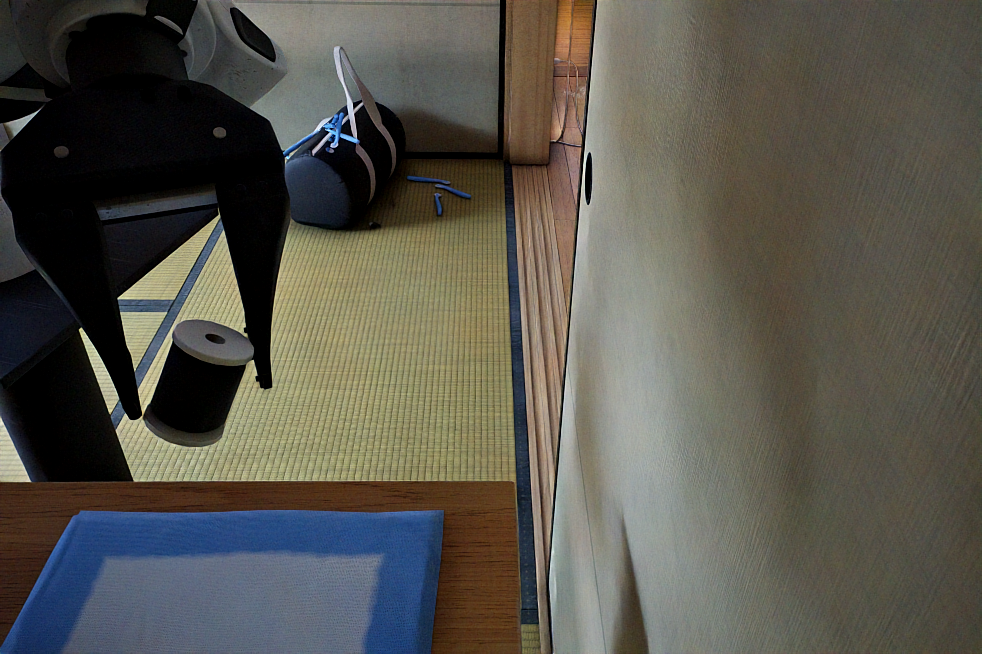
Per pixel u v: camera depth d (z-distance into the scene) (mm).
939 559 207
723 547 390
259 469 1650
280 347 1977
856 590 253
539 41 2587
